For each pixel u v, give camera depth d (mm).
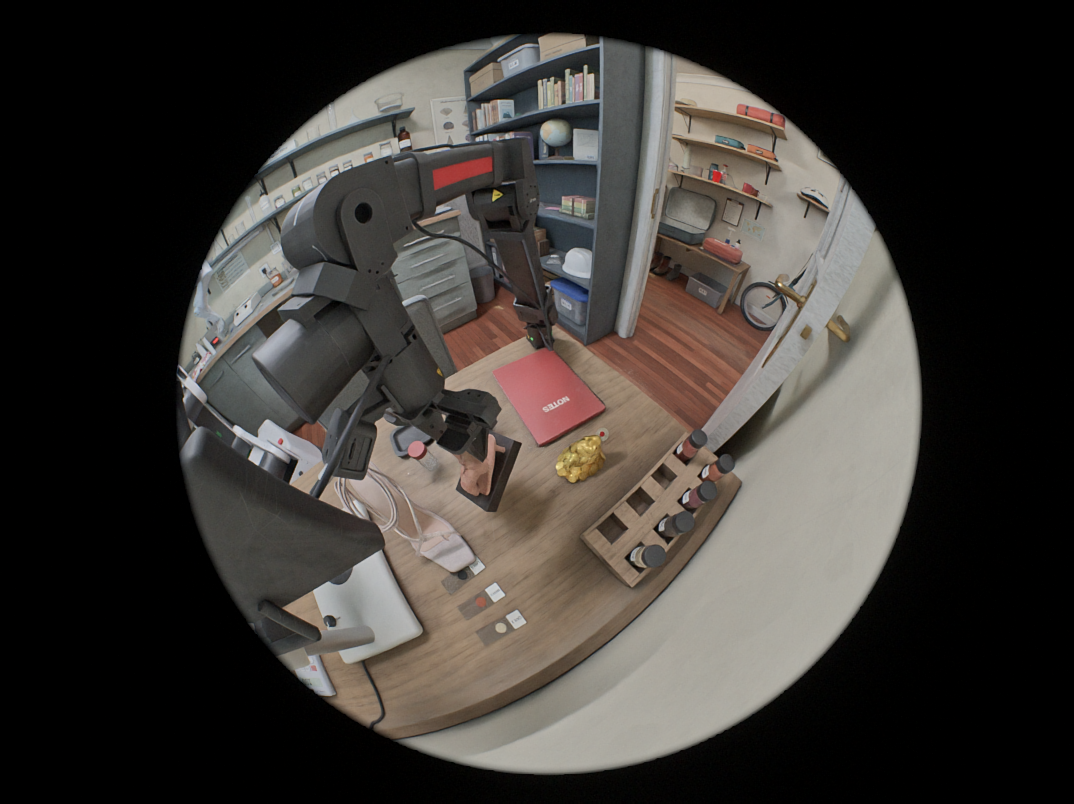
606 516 331
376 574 273
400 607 249
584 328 1690
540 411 475
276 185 537
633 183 934
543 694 188
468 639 250
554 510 376
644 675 134
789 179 909
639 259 1253
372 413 160
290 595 67
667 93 454
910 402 54
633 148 763
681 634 161
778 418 436
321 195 62
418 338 177
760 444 449
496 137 1122
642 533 312
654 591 290
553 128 818
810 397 308
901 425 61
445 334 1831
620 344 1707
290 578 62
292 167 536
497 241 322
